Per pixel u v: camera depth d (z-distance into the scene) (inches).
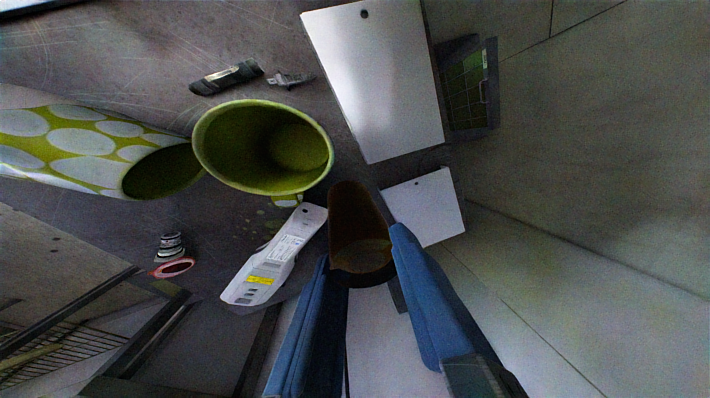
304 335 2.59
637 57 13.61
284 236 7.32
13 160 3.38
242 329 29.89
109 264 40.55
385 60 6.18
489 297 23.28
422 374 18.22
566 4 15.30
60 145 3.53
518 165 28.11
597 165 19.27
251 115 4.15
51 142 3.49
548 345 17.53
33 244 35.21
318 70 6.42
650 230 18.25
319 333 2.78
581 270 23.09
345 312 3.39
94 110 4.28
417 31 6.00
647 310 17.81
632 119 15.43
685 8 11.18
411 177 9.52
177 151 6.43
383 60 6.16
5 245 34.21
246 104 3.35
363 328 24.25
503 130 27.17
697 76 11.97
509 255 28.27
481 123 25.20
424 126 7.63
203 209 7.79
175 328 34.69
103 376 12.75
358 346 22.36
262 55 5.89
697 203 14.74
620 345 16.18
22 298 39.63
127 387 13.34
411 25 5.88
